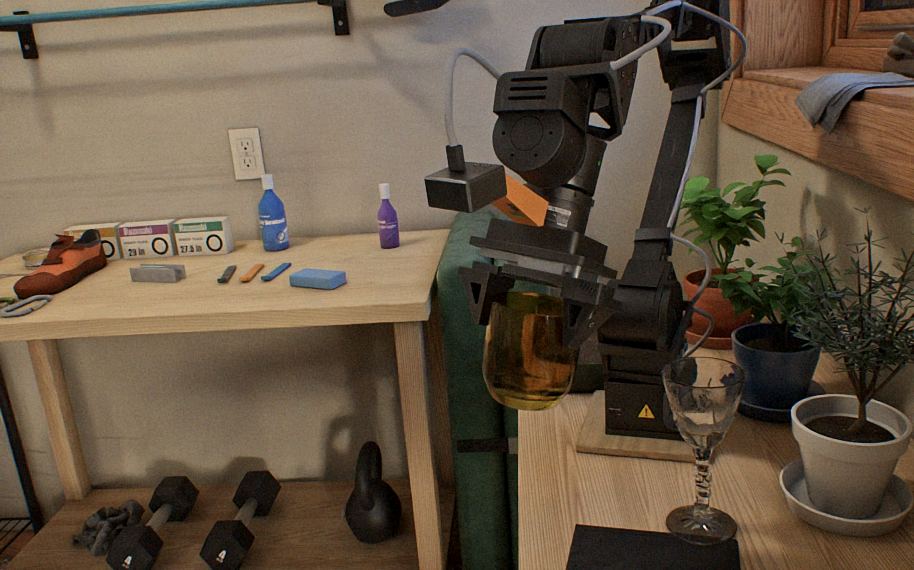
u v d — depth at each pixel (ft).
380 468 5.809
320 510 6.078
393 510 5.592
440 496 6.148
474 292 2.182
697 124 3.083
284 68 5.597
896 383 3.027
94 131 5.802
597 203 5.779
